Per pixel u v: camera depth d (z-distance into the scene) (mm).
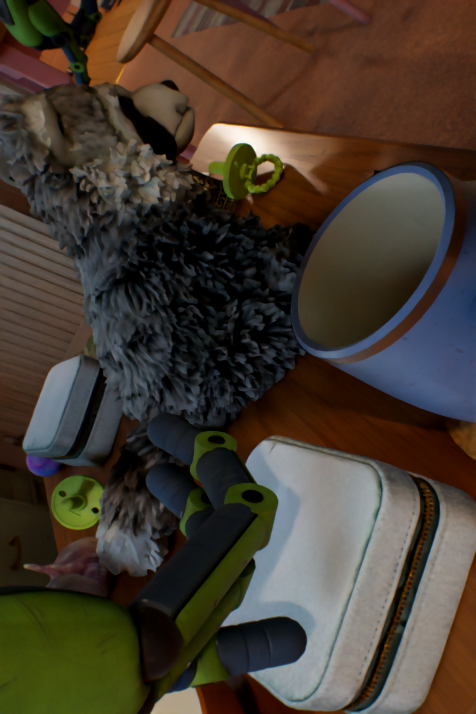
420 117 1384
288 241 415
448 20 1435
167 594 165
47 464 699
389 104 1504
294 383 418
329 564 254
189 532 232
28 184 385
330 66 1835
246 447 436
